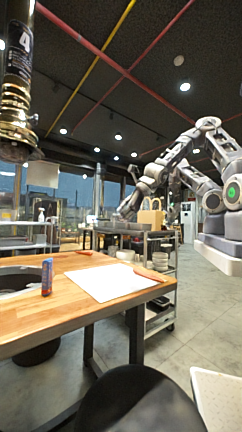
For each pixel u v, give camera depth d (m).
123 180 5.685
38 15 1.506
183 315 1.676
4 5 1.439
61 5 1.431
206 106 2.601
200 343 1.298
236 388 0.780
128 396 0.483
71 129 3.395
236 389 0.775
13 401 0.857
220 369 1.080
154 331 1.214
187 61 1.884
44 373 1.013
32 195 4.016
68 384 0.951
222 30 1.584
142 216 1.583
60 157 4.339
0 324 0.373
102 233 3.505
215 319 1.623
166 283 0.650
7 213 2.295
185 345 1.272
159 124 3.132
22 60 0.674
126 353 1.177
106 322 1.525
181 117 2.896
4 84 0.648
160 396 0.486
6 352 0.321
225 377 0.833
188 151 0.699
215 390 0.768
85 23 1.553
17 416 0.789
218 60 1.868
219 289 2.352
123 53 1.811
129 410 0.450
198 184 0.827
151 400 0.475
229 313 1.739
